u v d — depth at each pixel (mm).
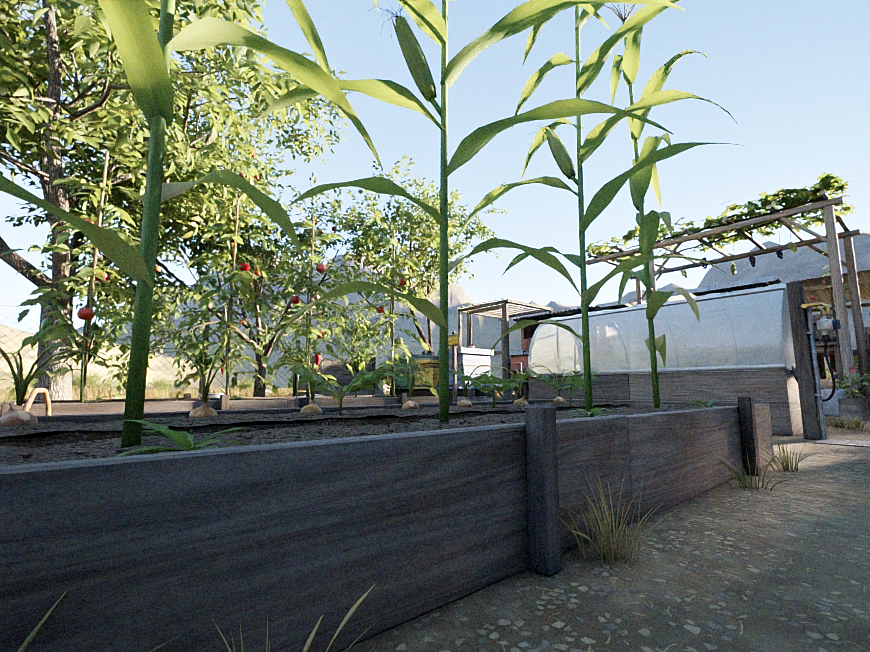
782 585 649
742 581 663
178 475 404
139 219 4434
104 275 2312
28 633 329
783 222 5011
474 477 651
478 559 638
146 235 663
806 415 2506
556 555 697
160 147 689
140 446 612
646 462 1018
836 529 905
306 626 466
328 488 498
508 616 563
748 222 4878
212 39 779
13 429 891
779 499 1149
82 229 608
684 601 601
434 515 594
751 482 1274
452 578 603
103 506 366
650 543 826
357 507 520
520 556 699
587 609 580
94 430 833
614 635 519
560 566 700
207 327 5723
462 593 612
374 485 538
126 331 4307
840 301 4228
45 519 342
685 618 557
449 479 618
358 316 6644
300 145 6693
